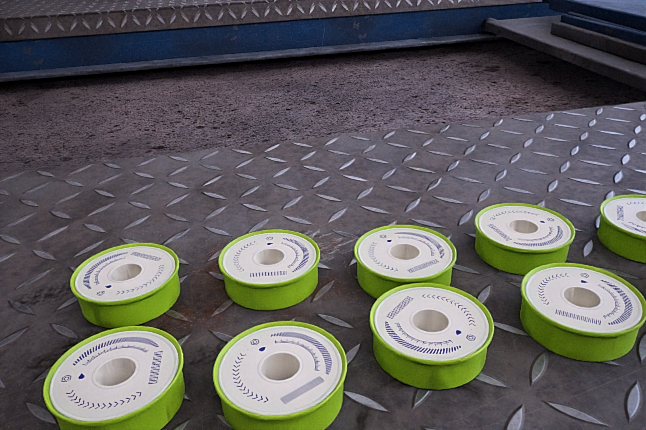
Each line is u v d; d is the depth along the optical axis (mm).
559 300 306
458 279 359
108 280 337
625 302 302
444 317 298
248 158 548
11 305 351
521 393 274
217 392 255
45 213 460
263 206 457
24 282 373
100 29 1441
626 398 269
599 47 1216
